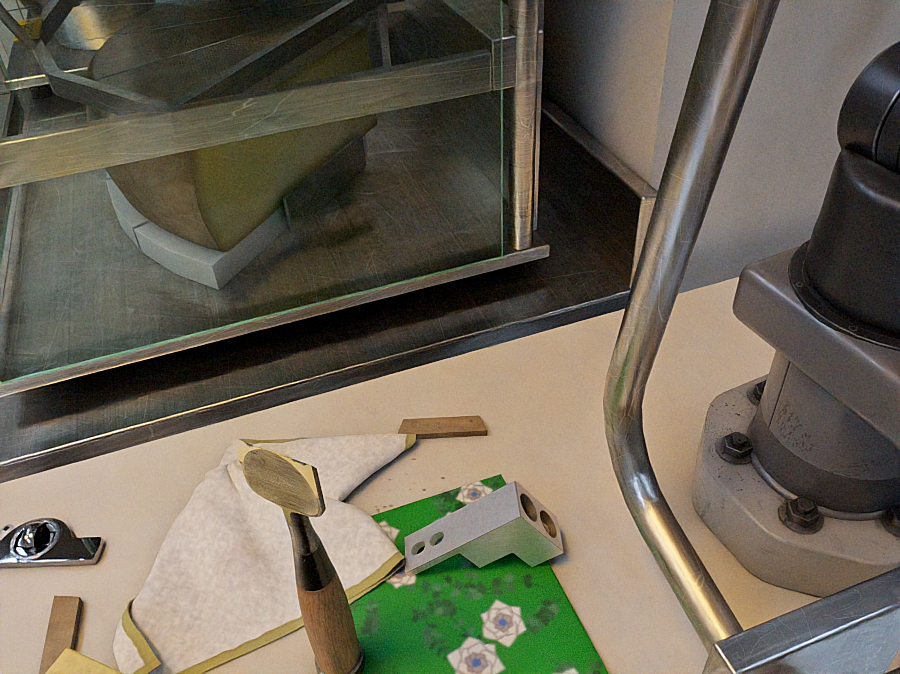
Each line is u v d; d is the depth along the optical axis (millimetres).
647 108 659
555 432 596
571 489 553
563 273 754
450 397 631
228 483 535
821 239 400
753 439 507
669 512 429
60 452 612
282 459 326
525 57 610
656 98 643
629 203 687
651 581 494
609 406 428
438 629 473
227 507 527
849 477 448
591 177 743
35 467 612
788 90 680
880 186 360
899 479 448
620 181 692
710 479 501
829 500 464
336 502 522
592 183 744
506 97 726
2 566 522
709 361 648
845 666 326
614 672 450
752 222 766
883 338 383
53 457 613
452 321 706
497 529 473
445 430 595
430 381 646
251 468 344
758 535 472
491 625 473
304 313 681
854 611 303
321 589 388
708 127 287
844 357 389
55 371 630
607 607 482
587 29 721
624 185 687
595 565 505
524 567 503
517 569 502
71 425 627
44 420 633
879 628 311
